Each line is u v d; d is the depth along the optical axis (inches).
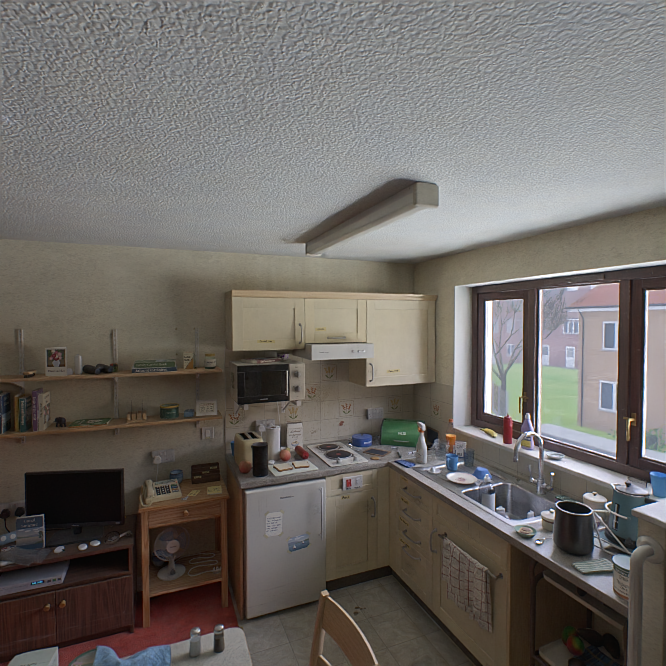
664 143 46.96
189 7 26.50
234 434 121.41
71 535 98.84
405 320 128.35
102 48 30.44
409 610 104.95
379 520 114.11
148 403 112.69
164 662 52.37
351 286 134.65
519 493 95.40
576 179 58.78
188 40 29.60
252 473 105.16
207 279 117.60
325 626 58.58
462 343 125.35
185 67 32.74
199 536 118.77
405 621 101.09
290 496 102.93
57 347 100.76
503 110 39.53
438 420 131.58
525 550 71.12
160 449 114.17
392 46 30.31
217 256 118.46
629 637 50.25
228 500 117.69
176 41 29.71
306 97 37.15
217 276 118.62
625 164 53.21
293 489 103.18
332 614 57.78
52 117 40.65
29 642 89.25
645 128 43.29
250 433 116.24
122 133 44.13
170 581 104.52
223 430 120.48
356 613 103.85
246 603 99.65
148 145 47.13
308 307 115.90
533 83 35.06
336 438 133.82
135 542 108.48
